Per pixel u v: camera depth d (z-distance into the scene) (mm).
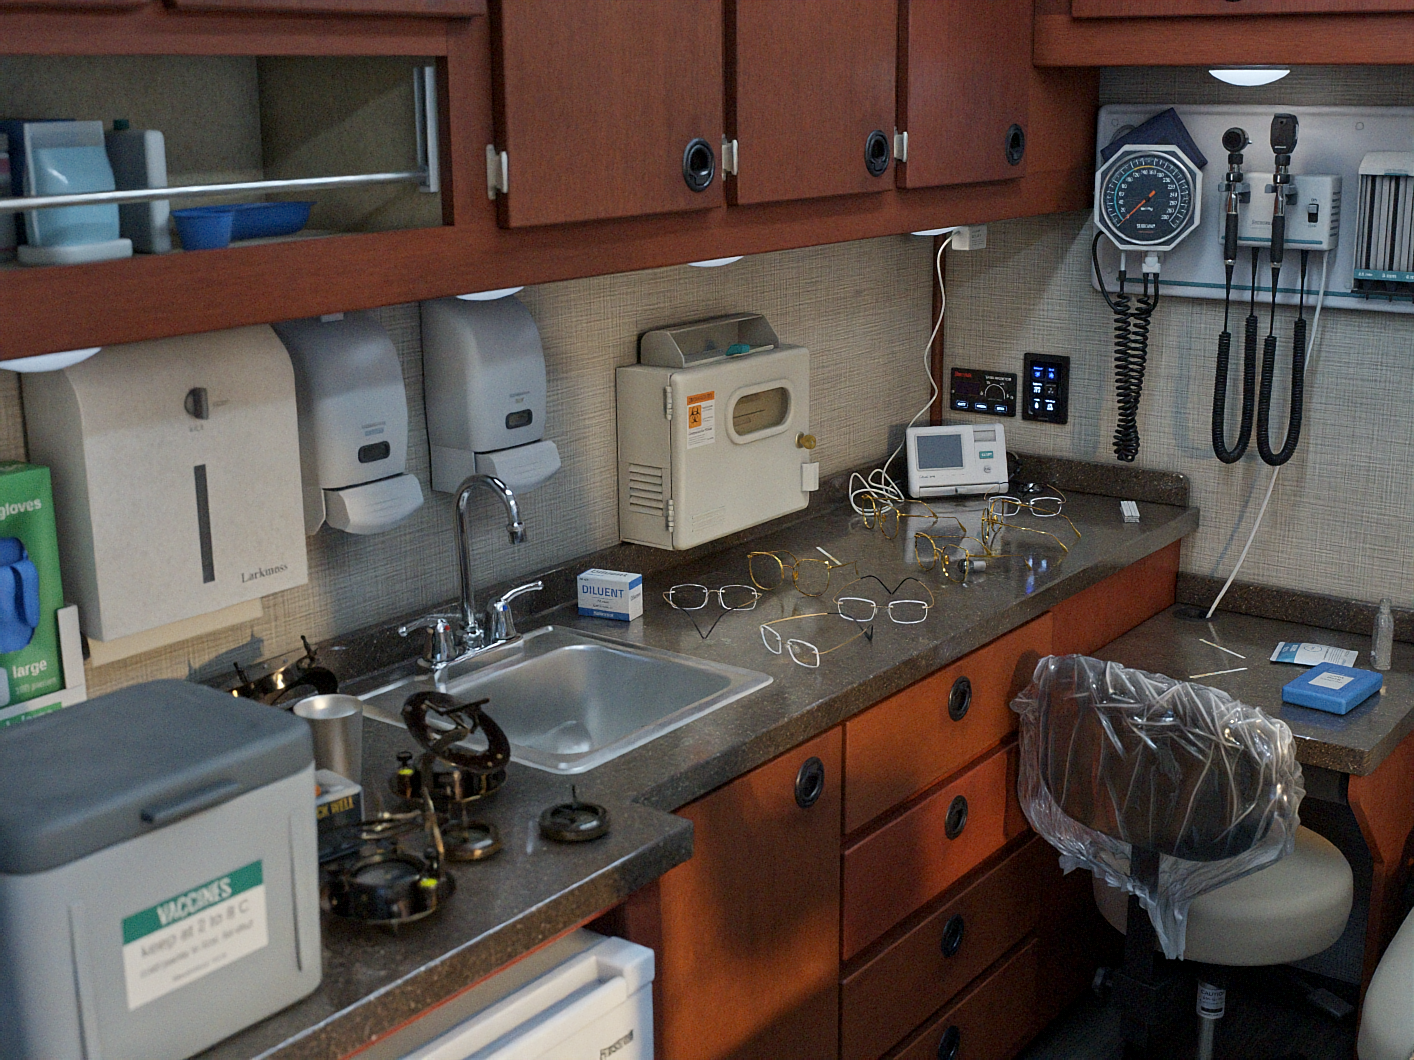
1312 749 2435
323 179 1687
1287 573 2964
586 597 2434
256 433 1885
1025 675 2577
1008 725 2554
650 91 1993
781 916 2113
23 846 1182
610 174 1957
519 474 2229
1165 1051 2783
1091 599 2785
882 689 2213
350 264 1697
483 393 2183
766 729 2009
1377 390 2808
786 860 2104
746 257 2760
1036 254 3126
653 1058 1813
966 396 3266
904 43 2436
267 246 1612
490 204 1840
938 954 2477
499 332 2204
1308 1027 3060
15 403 1770
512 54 1805
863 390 3102
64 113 1755
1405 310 2728
